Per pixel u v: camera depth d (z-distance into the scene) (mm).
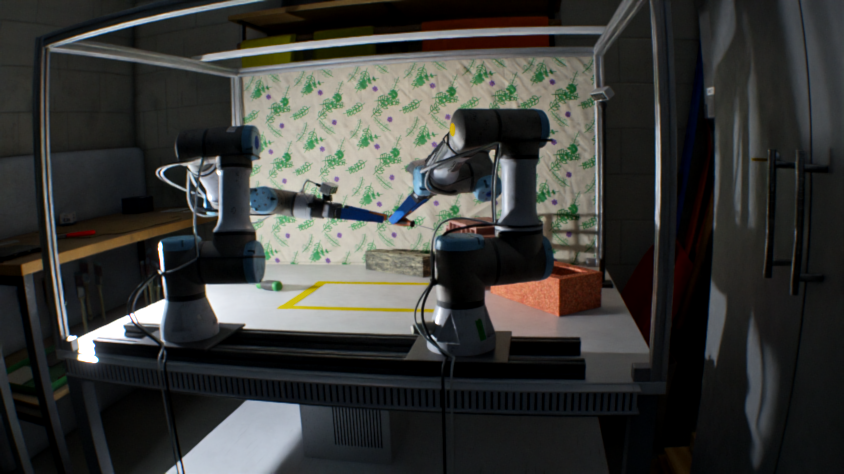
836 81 542
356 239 2130
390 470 1684
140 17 1049
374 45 2403
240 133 1178
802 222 608
